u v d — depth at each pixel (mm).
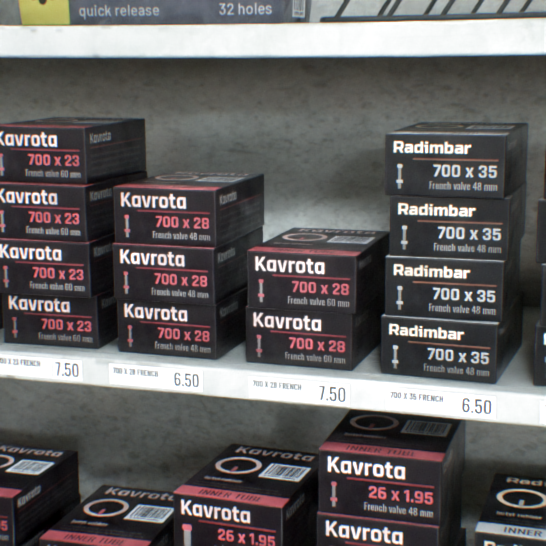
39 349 907
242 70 1083
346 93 1056
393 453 839
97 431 1203
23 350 904
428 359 817
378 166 1060
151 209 863
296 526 903
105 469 1209
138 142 964
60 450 1049
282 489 903
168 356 884
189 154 1115
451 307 808
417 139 792
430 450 845
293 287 837
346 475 847
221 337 877
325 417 1121
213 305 863
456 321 806
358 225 1076
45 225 888
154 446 1186
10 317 922
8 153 894
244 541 886
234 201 884
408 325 818
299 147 1080
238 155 1100
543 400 779
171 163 1123
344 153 1067
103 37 830
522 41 741
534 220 1025
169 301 870
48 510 1002
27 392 1221
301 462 960
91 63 1129
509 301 838
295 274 835
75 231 880
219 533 892
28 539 977
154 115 1119
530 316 1003
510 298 844
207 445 1167
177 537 906
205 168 1113
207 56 809
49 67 1144
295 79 1069
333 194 1078
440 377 817
